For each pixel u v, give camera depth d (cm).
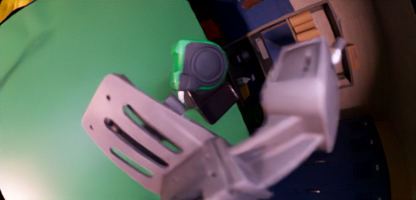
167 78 35.3
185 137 6.7
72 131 16.5
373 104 92.8
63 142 14.3
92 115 5.1
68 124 16.1
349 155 66.4
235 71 195.3
